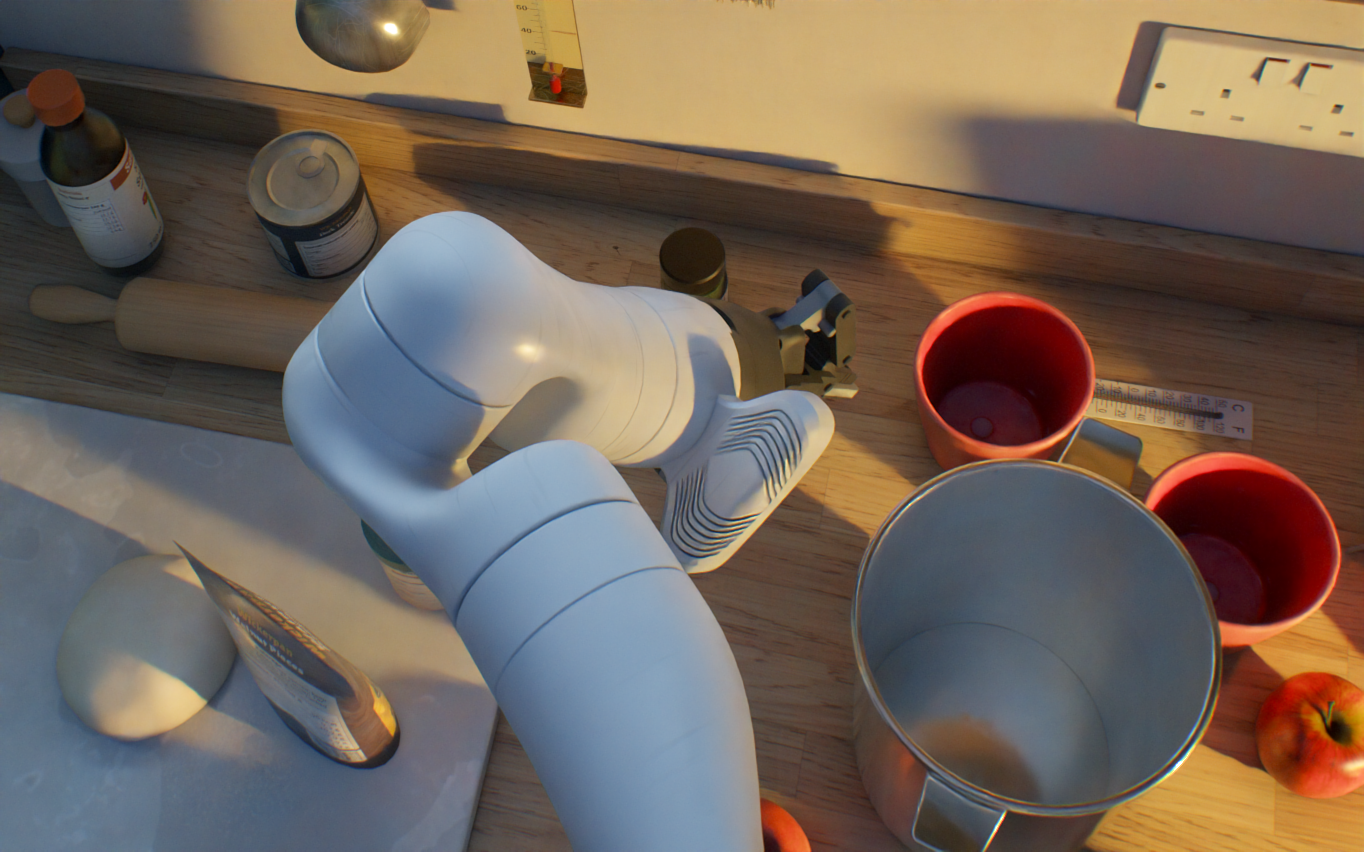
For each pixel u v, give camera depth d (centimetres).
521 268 56.1
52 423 115.1
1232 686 100.1
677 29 106.0
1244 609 101.7
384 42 100.8
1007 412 109.9
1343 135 97.0
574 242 120.9
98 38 124.4
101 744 102.9
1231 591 102.3
